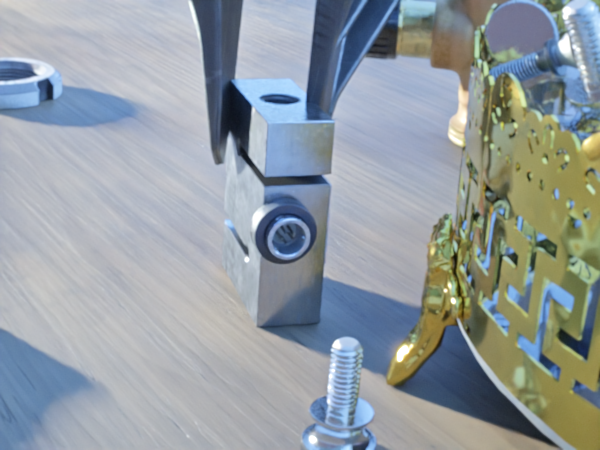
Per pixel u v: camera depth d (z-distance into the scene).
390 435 0.299
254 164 0.352
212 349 0.337
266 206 0.335
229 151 0.374
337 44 0.354
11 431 0.288
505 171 0.260
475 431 0.303
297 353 0.338
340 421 0.282
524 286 0.254
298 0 0.839
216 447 0.289
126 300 0.363
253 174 0.346
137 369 0.323
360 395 0.318
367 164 0.501
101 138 0.512
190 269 0.388
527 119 0.248
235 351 0.337
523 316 0.254
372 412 0.286
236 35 0.378
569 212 0.234
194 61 0.651
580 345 0.269
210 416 0.302
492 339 0.271
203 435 0.293
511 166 0.257
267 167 0.333
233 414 0.304
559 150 0.237
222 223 0.428
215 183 0.467
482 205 0.276
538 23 0.290
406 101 0.600
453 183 0.486
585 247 0.231
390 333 0.354
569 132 0.232
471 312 0.284
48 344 0.332
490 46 0.296
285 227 0.339
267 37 0.718
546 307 0.288
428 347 0.316
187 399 0.310
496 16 0.293
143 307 0.359
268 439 0.294
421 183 0.483
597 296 0.296
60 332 0.340
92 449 0.283
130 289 0.371
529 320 0.252
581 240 0.232
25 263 0.383
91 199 0.442
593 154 0.225
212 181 0.469
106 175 0.468
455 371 0.334
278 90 0.360
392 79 0.641
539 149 0.243
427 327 0.313
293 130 0.331
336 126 0.550
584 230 0.230
